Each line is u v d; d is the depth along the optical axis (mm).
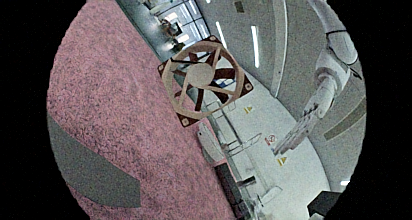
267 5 843
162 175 54
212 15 2772
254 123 2393
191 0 2938
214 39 144
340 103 462
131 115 58
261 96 2711
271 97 2556
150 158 55
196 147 146
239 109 2781
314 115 79
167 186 51
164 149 75
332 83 65
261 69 2506
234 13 1783
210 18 3090
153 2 2679
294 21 659
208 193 89
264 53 1957
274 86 2240
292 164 1436
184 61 148
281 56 1434
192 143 140
